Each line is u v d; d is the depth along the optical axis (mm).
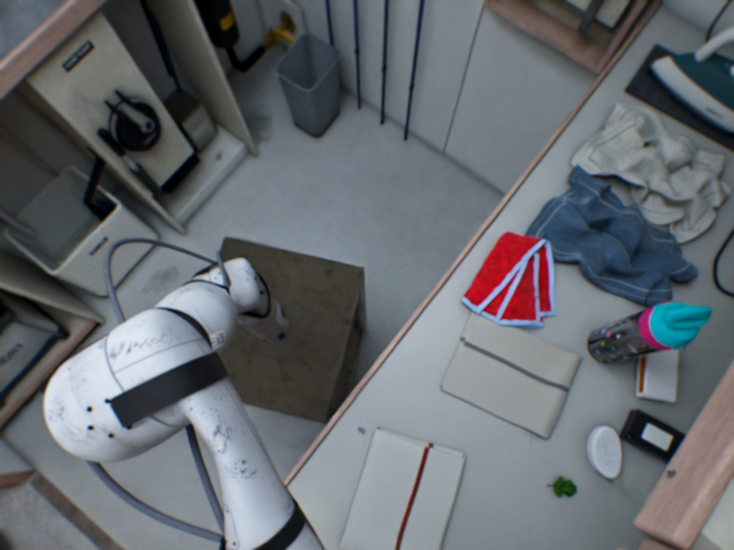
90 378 266
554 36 1083
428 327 792
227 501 297
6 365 1500
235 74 1947
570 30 1086
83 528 1572
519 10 1099
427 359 781
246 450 299
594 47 1076
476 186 1834
